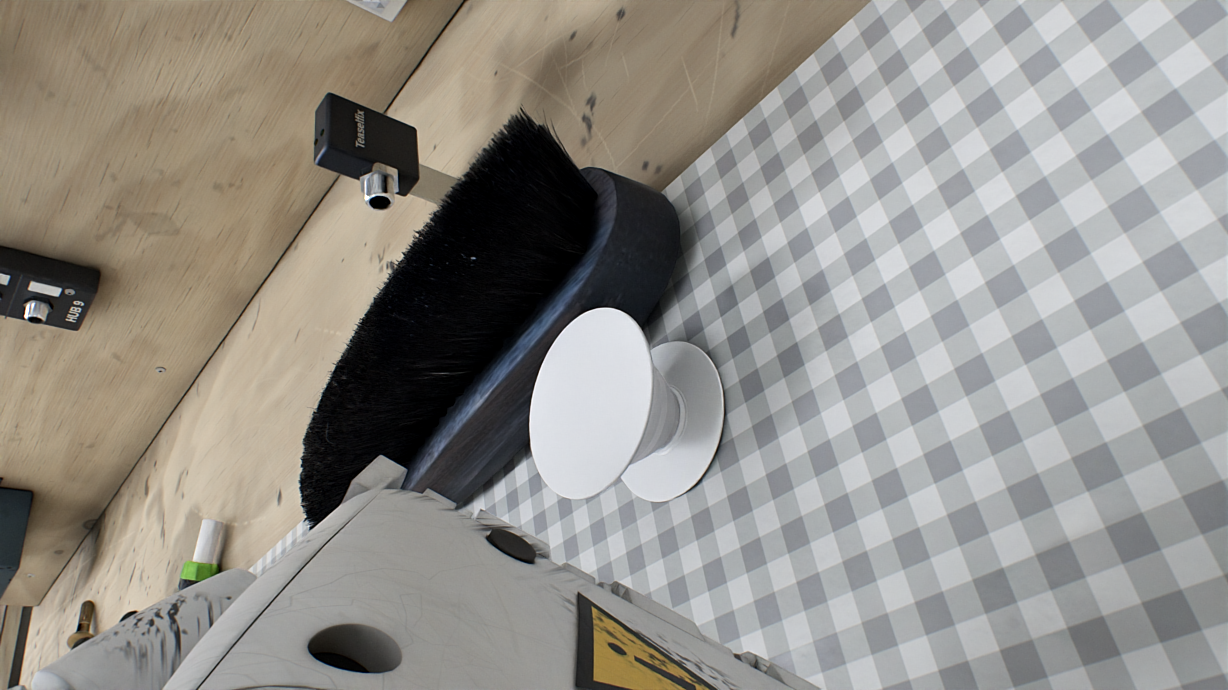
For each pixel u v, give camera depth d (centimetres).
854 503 20.2
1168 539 15.1
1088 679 15.5
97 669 10.0
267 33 45.6
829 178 23.2
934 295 19.9
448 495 31.9
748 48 27.3
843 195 22.7
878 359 20.6
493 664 6.3
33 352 64.8
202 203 55.0
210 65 46.6
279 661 5.4
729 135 26.8
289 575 6.8
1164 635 14.8
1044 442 17.2
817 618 20.2
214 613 11.3
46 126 48.0
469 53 44.0
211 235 57.6
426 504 9.2
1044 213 18.3
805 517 21.2
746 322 24.3
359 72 48.7
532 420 25.7
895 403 20.0
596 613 8.4
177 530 65.3
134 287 60.6
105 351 66.2
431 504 9.3
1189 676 14.3
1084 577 16.0
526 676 6.3
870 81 22.9
